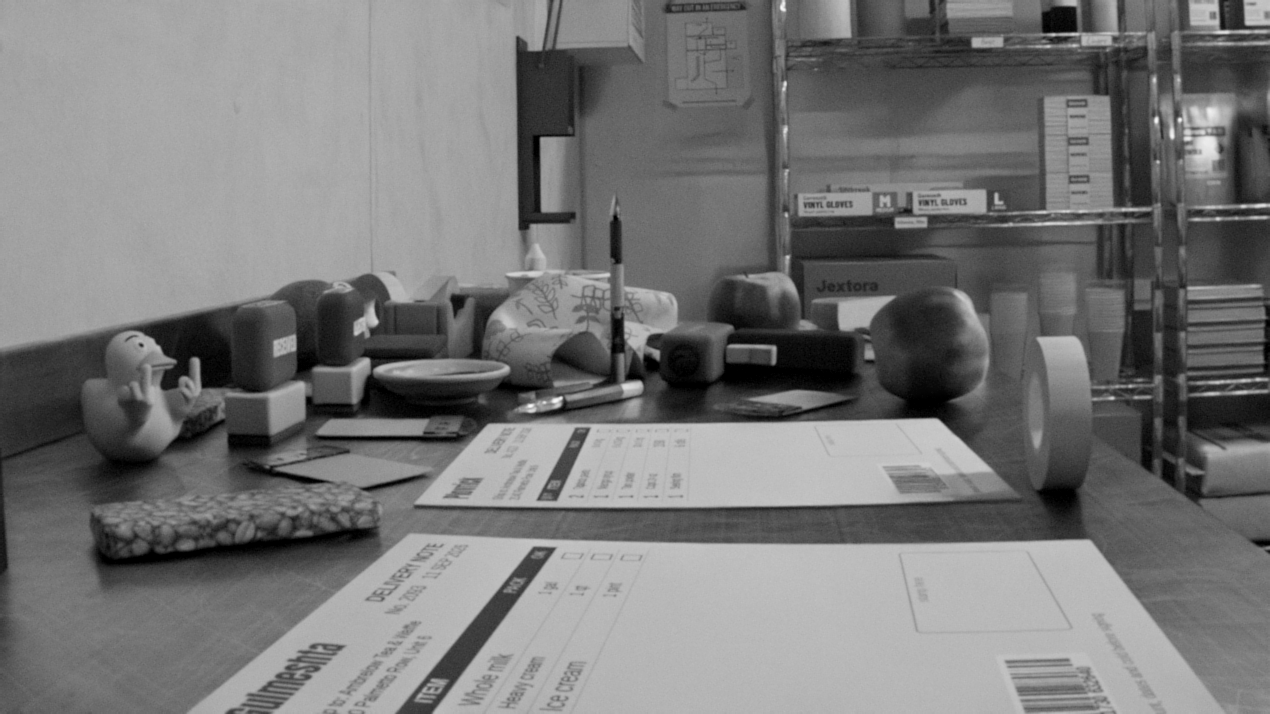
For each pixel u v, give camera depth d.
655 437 0.740
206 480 0.626
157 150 0.940
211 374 0.951
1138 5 3.308
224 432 0.762
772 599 0.428
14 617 0.398
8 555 0.472
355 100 1.450
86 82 0.832
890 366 0.822
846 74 3.391
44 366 0.708
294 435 0.756
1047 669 0.345
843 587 0.438
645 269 3.426
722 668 0.363
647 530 0.532
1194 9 2.889
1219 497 2.828
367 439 0.746
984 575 0.443
